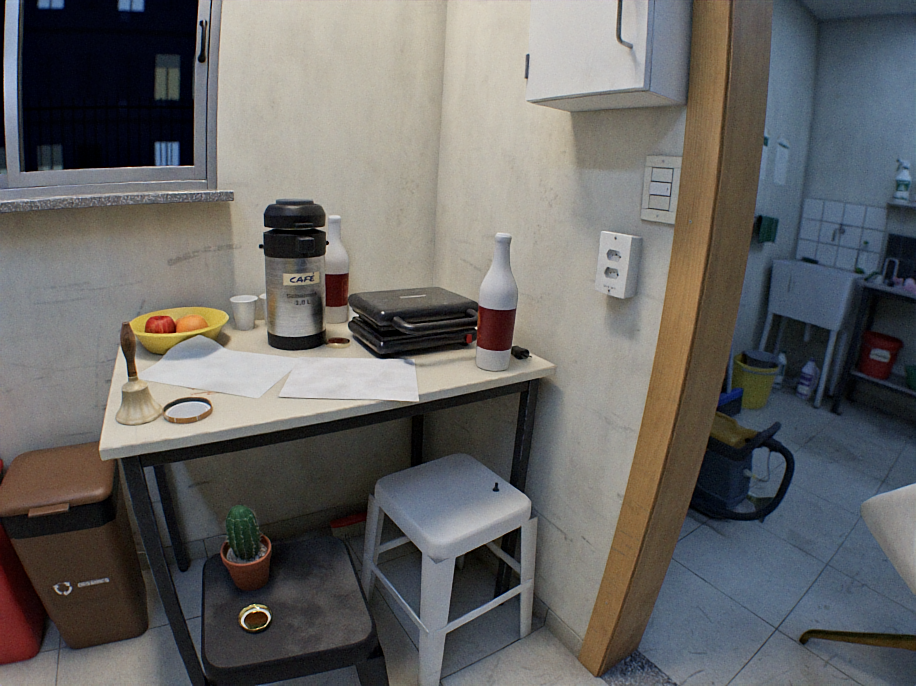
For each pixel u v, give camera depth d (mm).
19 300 942
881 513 793
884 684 905
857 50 2467
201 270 1173
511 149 1161
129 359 694
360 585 808
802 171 2909
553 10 809
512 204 1184
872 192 2575
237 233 1198
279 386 886
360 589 795
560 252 1063
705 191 736
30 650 884
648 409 886
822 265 2910
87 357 1064
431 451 1693
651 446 885
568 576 1134
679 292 805
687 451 900
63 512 861
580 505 1082
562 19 794
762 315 3036
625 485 962
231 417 754
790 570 1375
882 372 2403
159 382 853
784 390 2955
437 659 992
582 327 1031
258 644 653
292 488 1483
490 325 996
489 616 1252
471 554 1501
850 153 2656
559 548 1157
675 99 727
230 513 735
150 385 838
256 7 1052
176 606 765
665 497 906
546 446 1169
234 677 604
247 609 714
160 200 991
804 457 2101
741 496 1632
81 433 1094
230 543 736
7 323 937
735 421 1652
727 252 783
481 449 1419
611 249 896
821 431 2369
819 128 2806
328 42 1175
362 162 1326
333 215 1256
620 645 1048
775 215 2796
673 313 820
